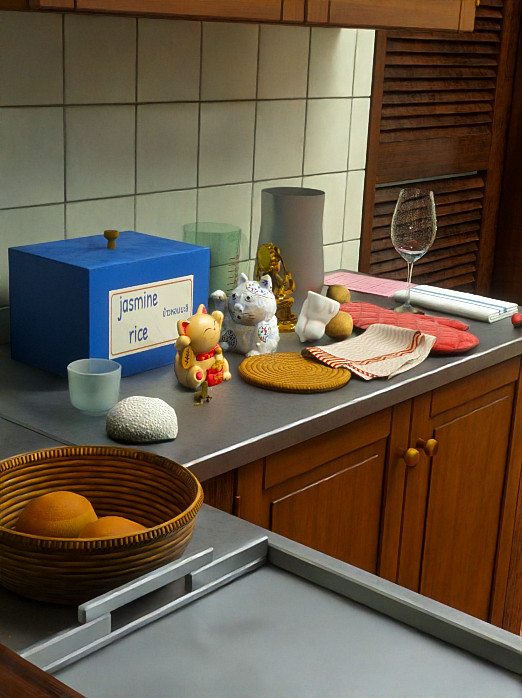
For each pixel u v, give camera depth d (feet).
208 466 4.257
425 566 6.015
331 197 7.468
